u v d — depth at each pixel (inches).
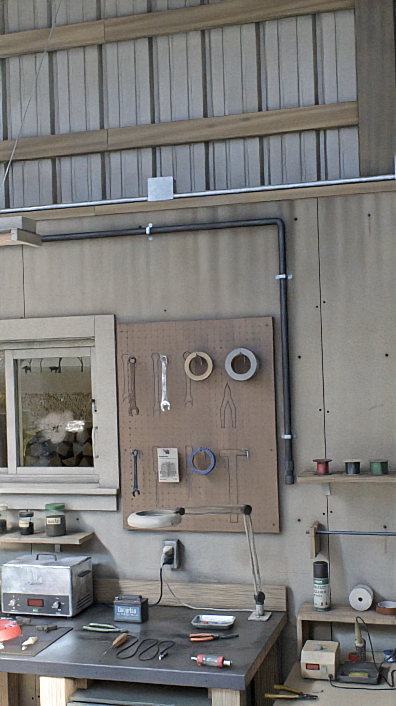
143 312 137.25
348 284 128.36
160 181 135.98
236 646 114.15
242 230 132.83
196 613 129.74
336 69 136.36
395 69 127.12
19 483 146.81
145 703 109.81
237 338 131.97
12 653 113.86
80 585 130.97
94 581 137.71
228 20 139.66
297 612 130.39
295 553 130.48
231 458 132.20
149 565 136.91
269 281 131.65
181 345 134.43
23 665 111.49
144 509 136.07
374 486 127.27
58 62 149.51
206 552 134.33
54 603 128.19
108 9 146.96
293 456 130.59
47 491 139.87
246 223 131.27
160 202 136.00
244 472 131.63
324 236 129.35
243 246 132.78
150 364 135.83
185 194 134.95
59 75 149.45
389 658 119.25
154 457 135.62
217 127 140.14
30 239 123.40
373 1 127.92
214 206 134.06
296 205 130.53
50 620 128.52
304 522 130.12
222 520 132.57
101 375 138.49
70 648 115.47
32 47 149.27
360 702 108.42
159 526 113.30
